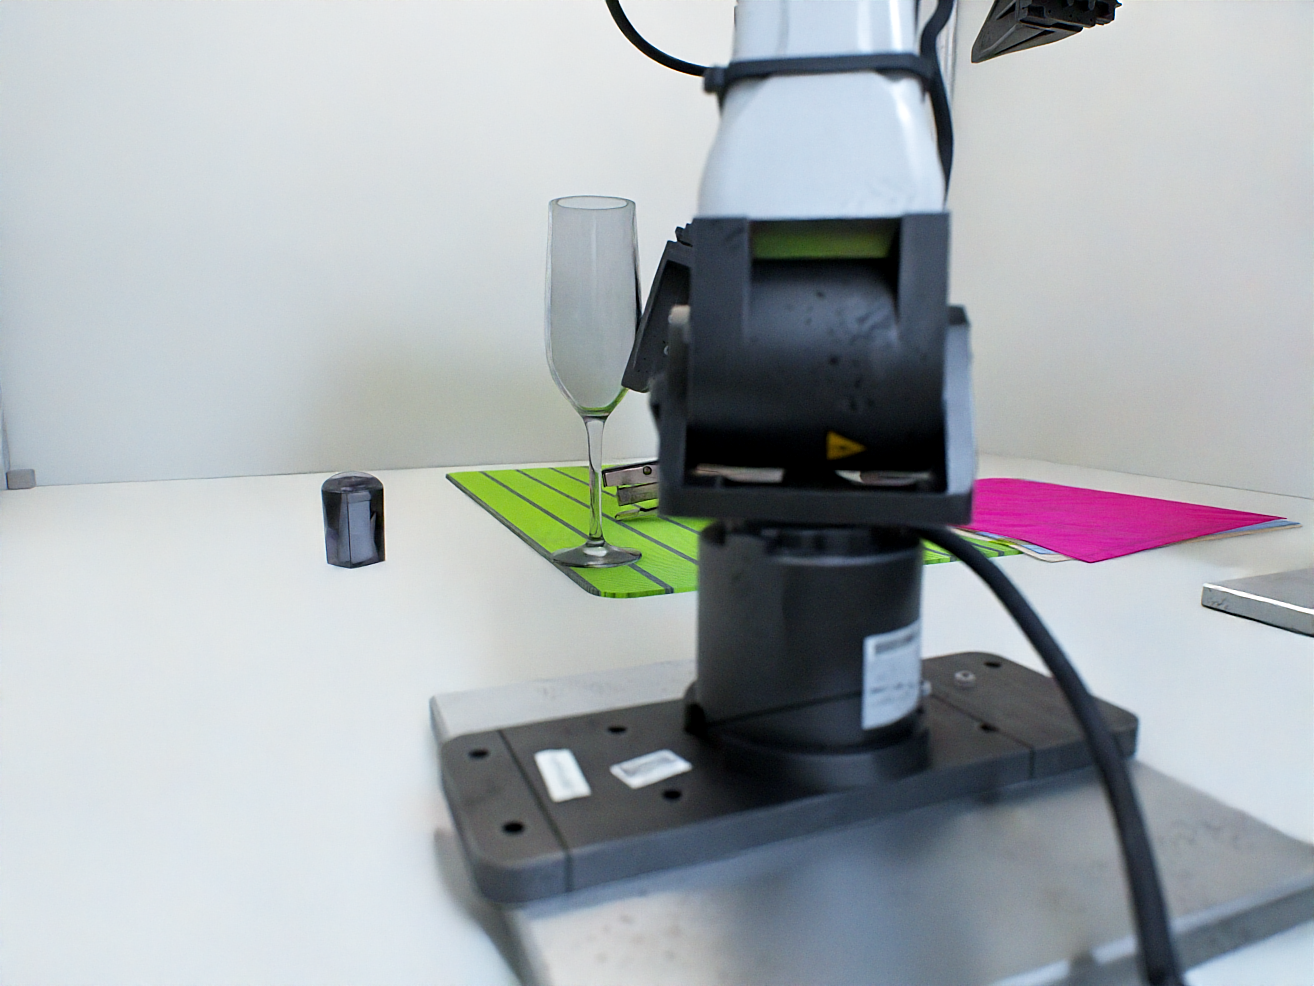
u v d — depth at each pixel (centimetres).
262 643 39.4
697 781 22.0
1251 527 65.3
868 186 22.4
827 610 21.3
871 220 22.8
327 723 30.8
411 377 98.5
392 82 93.4
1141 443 95.4
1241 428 85.2
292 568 53.2
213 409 91.2
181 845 23.2
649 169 105.8
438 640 39.8
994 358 114.7
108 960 18.8
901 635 22.1
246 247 90.3
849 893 19.0
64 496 79.9
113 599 46.4
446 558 55.9
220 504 75.8
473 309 100.1
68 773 27.1
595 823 20.0
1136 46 93.2
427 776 27.0
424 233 96.8
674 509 22.7
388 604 45.6
